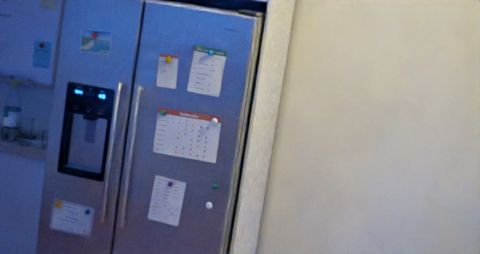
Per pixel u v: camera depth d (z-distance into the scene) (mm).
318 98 4699
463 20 4483
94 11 4143
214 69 4046
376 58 4606
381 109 4631
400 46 4571
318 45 4666
